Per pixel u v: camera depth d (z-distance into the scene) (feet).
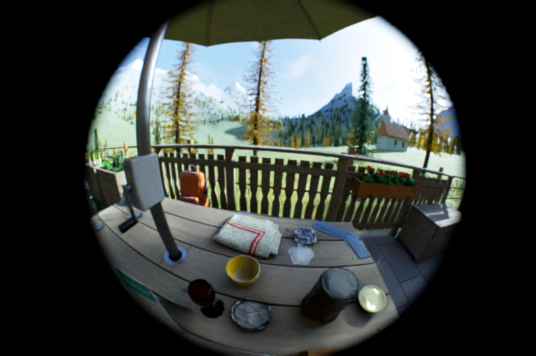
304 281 1.116
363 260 1.303
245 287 1.018
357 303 0.768
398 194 3.507
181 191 3.356
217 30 2.586
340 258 1.391
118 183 3.170
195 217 1.999
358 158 3.813
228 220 1.976
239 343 0.478
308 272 1.227
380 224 4.544
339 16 1.709
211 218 2.047
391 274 2.766
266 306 0.842
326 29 2.368
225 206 5.123
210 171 4.754
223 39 3.022
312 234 1.785
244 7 1.814
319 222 2.139
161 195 0.988
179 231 1.605
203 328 0.533
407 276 2.438
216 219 2.042
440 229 2.273
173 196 5.369
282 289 1.027
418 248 2.924
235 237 1.575
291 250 1.558
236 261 1.163
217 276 1.085
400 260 3.194
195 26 2.145
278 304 0.871
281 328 0.640
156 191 0.927
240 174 4.657
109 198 3.661
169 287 0.791
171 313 0.552
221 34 2.788
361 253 1.407
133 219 0.703
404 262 3.041
